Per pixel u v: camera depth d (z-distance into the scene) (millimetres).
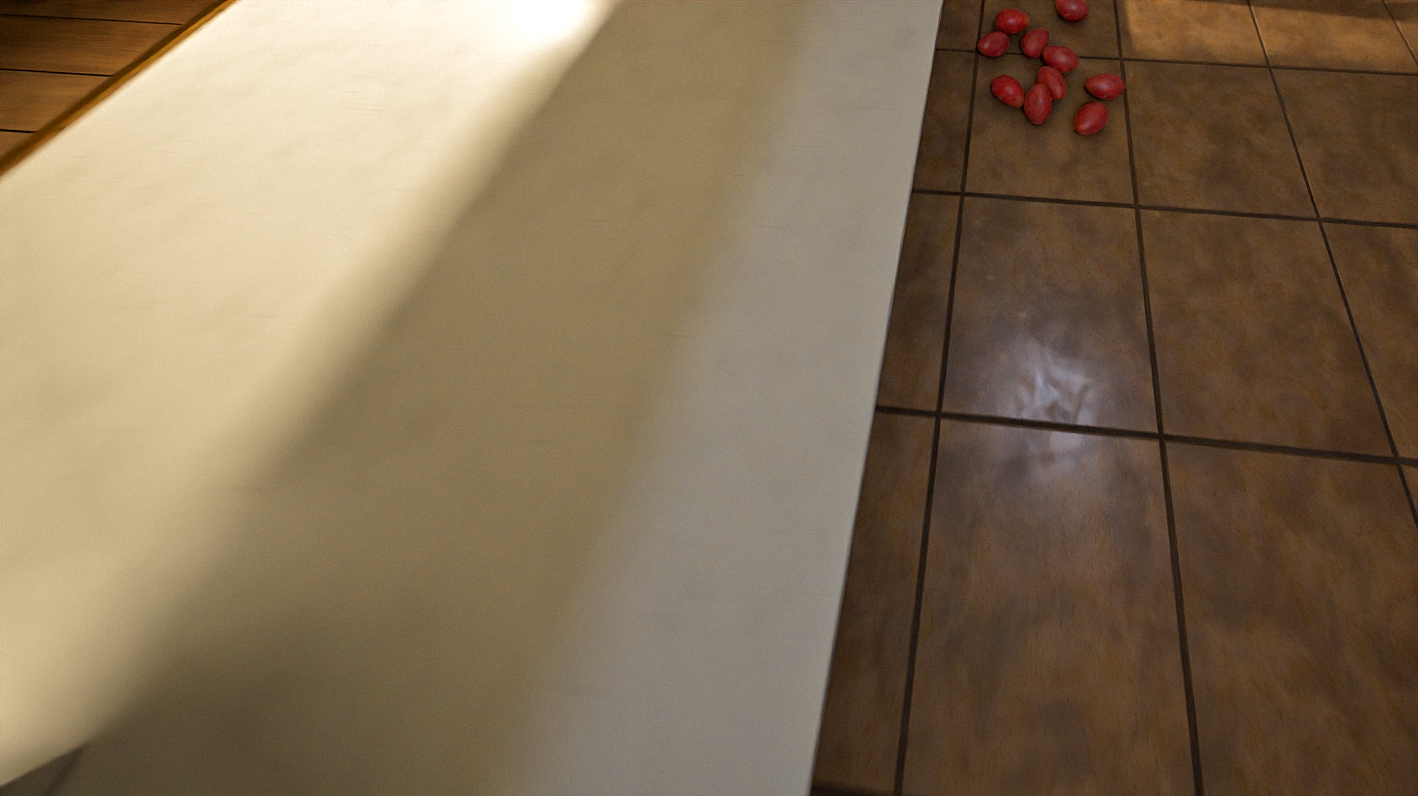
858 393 343
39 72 810
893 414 517
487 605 286
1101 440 501
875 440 504
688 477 318
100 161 462
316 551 301
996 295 583
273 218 426
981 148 697
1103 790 376
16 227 426
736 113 480
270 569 297
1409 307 567
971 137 707
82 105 767
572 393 347
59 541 306
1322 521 462
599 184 439
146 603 289
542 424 336
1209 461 489
